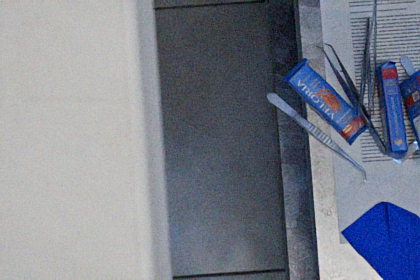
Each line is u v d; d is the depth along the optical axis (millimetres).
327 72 1528
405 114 1522
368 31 1518
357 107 1493
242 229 2378
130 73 296
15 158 293
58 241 291
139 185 293
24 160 293
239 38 2415
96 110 294
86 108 295
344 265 1505
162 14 2421
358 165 1501
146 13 345
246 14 2420
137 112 295
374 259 1503
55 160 293
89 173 293
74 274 291
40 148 294
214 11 2421
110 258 291
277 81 2225
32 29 296
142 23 318
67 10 297
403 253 1498
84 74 295
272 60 2230
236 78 2407
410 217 1494
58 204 292
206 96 2404
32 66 296
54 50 296
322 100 1501
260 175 2388
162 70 2409
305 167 2209
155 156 337
